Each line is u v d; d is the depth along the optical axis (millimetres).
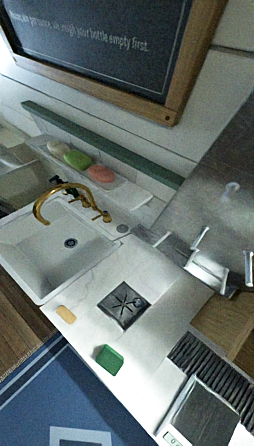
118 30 179
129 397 460
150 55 178
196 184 262
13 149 865
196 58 152
